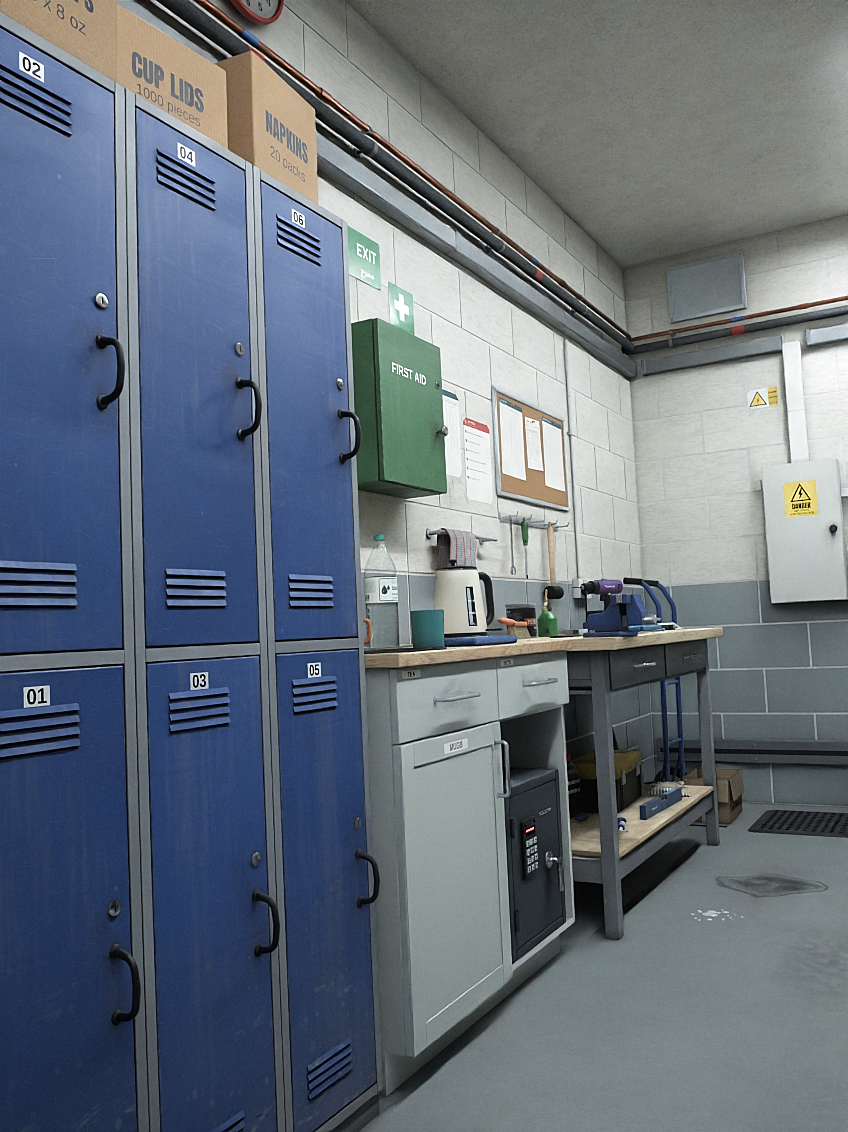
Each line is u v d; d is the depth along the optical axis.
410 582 2.930
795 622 4.635
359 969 1.777
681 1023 2.160
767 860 3.573
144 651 1.377
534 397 3.919
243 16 2.417
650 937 2.768
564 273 4.353
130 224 1.416
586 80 3.350
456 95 3.413
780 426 4.706
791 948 2.610
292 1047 1.591
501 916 2.225
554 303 4.209
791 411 4.637
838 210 4.526
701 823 4.252
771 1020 2.148
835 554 4.444
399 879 1.886
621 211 4.449
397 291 2.995
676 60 3.248
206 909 1.444
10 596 1.189
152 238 1.454
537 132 3.697
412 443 2.710
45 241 1.277
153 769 1.374
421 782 1.962
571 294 4.413
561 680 2.667
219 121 1.699
